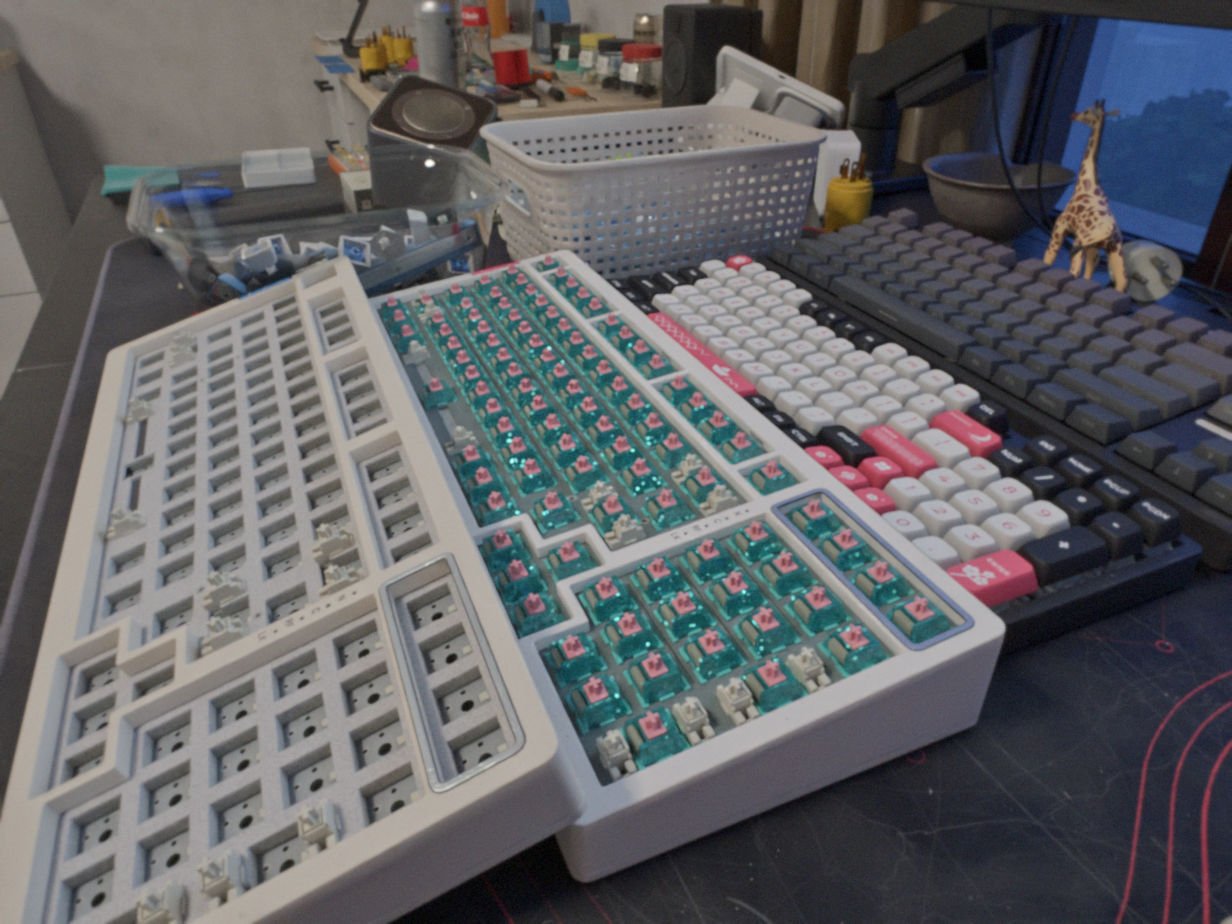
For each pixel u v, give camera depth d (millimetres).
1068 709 279
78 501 346
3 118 1710
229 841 207
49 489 394
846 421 388
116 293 608
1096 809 247
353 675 240
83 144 2039
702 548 289
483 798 192
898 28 958
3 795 255
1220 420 391
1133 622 315
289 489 328
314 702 240
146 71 2019
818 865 232
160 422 400
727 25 1003
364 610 258
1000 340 457
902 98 795
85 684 273
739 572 274
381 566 269
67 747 247
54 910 205
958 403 399
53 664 268
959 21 708
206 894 193
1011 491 337
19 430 447
